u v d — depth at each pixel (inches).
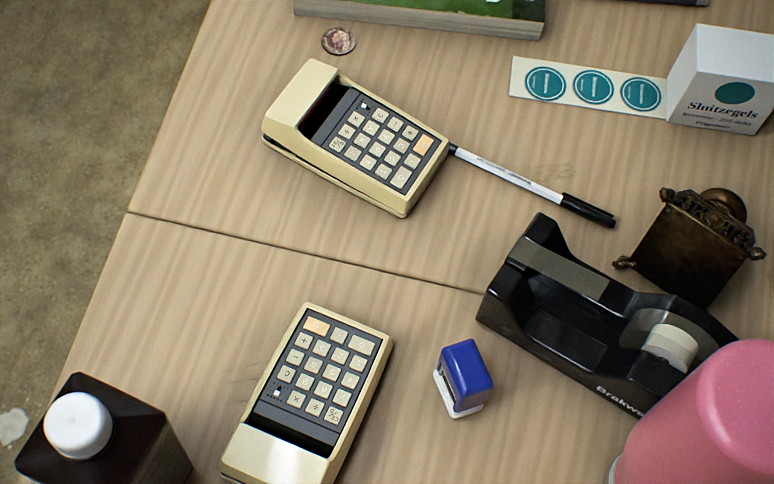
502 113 31.76
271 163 30.30
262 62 31.98
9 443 60.58
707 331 26.42
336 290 28.55
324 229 29.41
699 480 20.08
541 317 27.44
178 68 74.02
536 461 26.70
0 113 71.14
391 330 28.11
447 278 28.97
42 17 75.23
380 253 29.19
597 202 30.51
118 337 27.43
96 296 27.93
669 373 25.79
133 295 28.03
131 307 27.86
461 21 32.56
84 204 68.34
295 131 28.94
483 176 30.64
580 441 27.04
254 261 28.77
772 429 18.52
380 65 32.27
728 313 29.12
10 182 68.69
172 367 27.15
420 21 32.73
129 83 73.10
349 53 32.40
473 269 29.17
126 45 74.62
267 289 28.40
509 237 29.74
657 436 21.11
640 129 31.87
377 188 28.99
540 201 30.38
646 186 30.90
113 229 67.63
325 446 25.17
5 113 71.17
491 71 32.48
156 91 72.95
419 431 26.84
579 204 29.95
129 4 76.38
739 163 31.55
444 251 29.37
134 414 20.88
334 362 26.36
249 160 30.29
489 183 30.54
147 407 21.20
